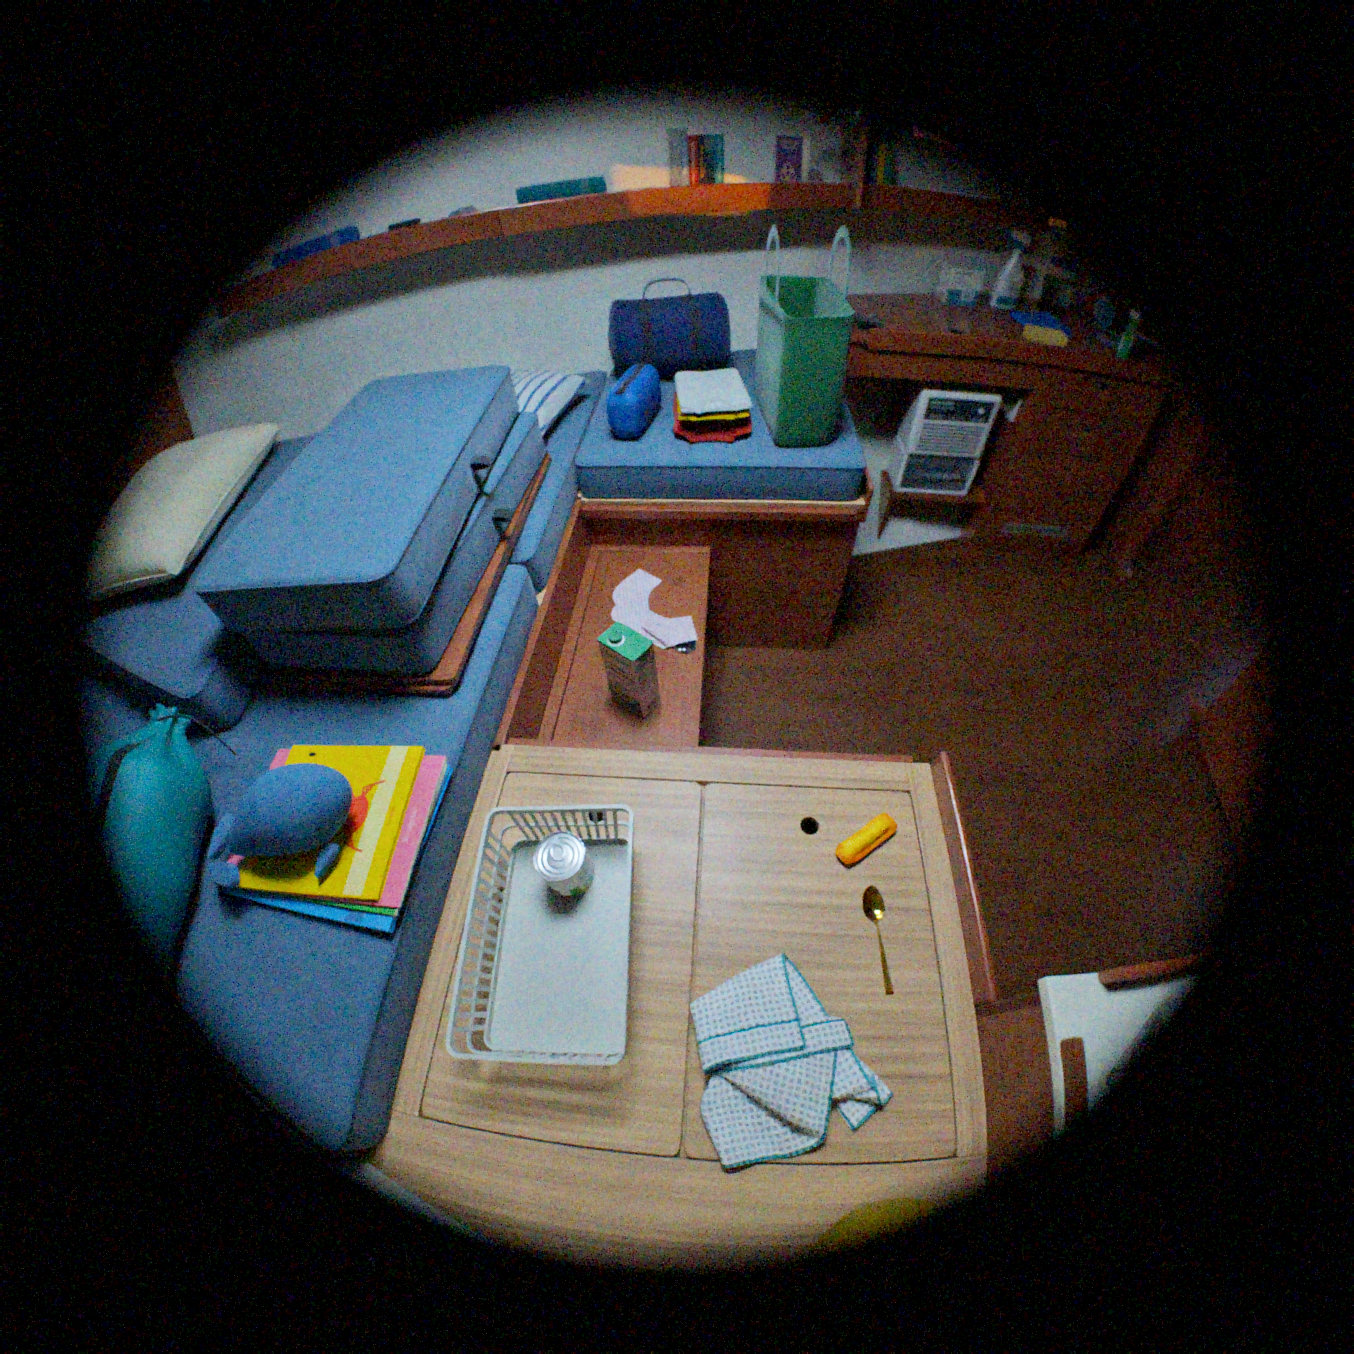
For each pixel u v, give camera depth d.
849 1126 0.540
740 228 1.489
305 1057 0.513
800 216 1.496
